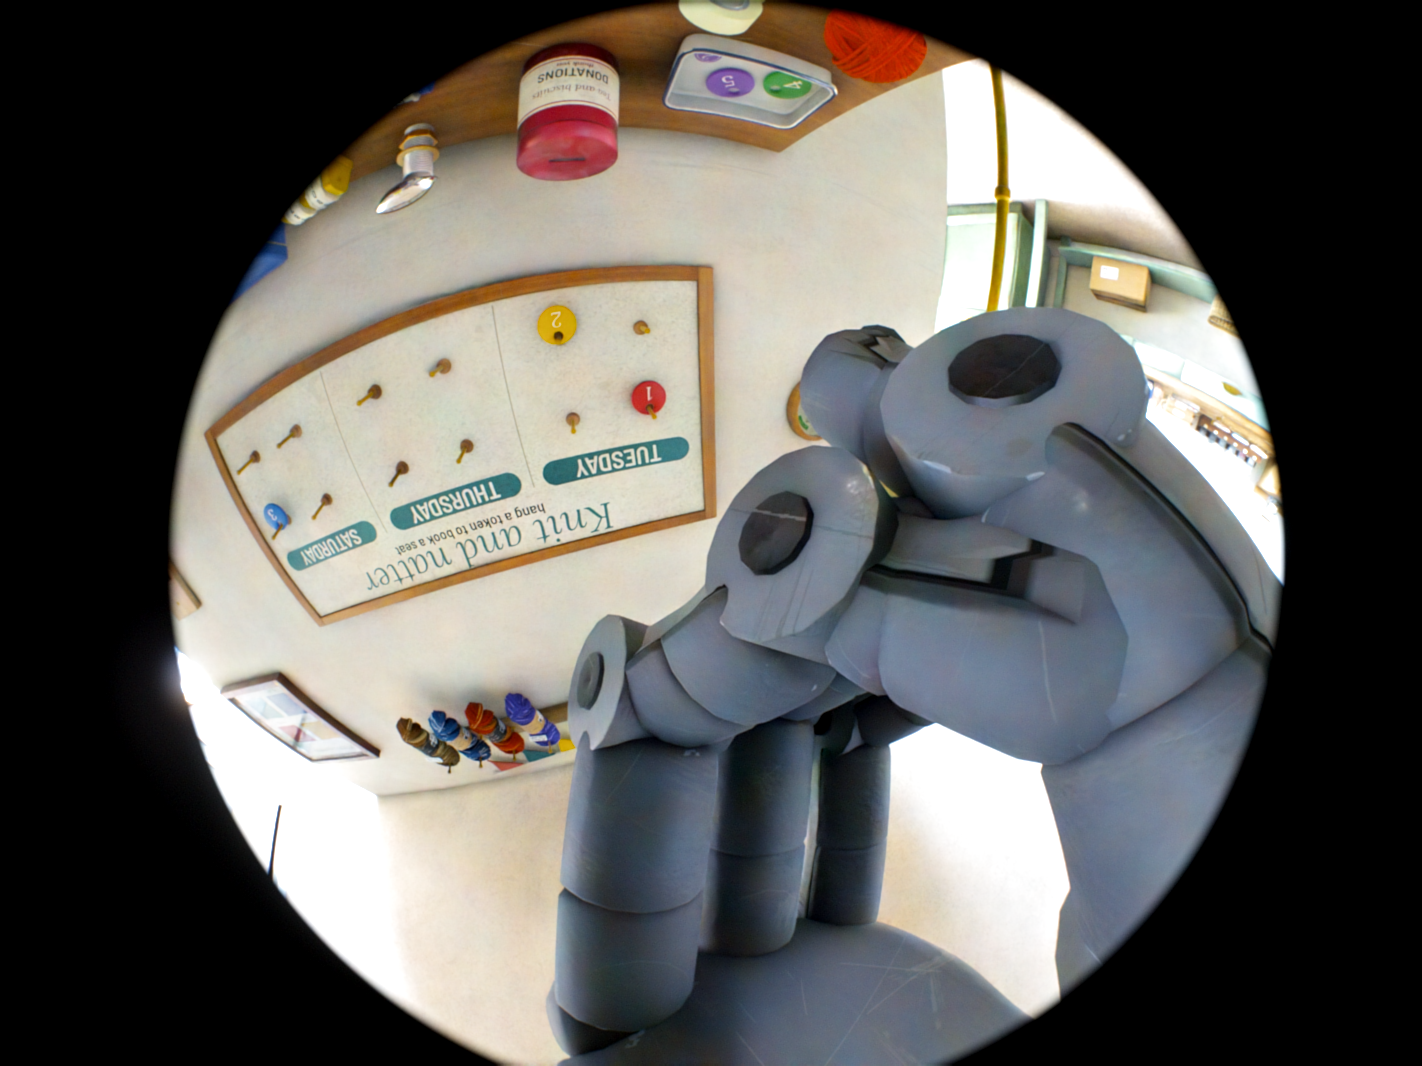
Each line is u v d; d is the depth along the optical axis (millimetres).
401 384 257
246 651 223
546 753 852
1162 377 476
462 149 122
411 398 273
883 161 288
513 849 682
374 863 441
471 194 171
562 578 555
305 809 428
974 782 842
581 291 303
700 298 362
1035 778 778
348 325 181
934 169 303
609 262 305
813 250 382
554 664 667
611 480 476
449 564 419
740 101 141
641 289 331
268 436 159
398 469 301
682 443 491
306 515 245
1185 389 393
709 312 379
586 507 482
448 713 605
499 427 356
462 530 404
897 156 281
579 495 466
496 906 508
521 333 302
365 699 462
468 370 295
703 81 110
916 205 358
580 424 407
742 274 378
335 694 409
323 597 310
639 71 88
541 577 534
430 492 350
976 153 474
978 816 736
